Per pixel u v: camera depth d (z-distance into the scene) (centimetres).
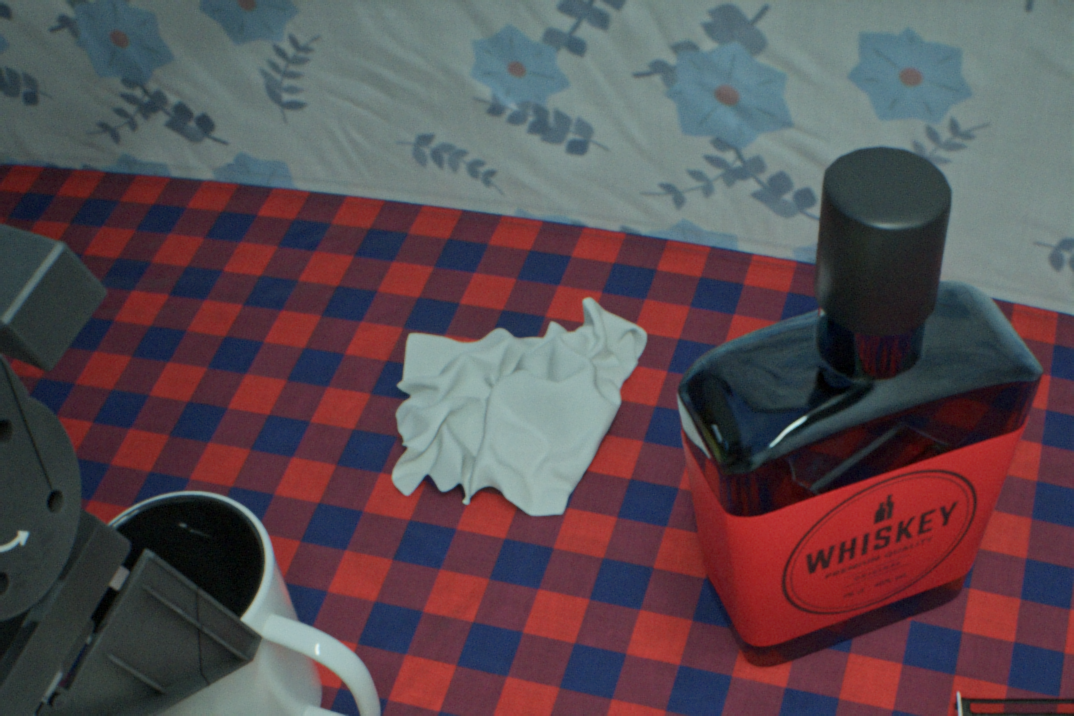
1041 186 69.2
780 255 77.8
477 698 64.4
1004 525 68.6
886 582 62.4
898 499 57.6
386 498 70.0
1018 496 69.5
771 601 60.1
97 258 79.7
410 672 65.1
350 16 70.4
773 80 68.2
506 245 78.8
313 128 77.6
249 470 71.2
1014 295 75.7
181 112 78.5
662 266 77.7
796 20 64.9
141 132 80.5
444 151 77.1
